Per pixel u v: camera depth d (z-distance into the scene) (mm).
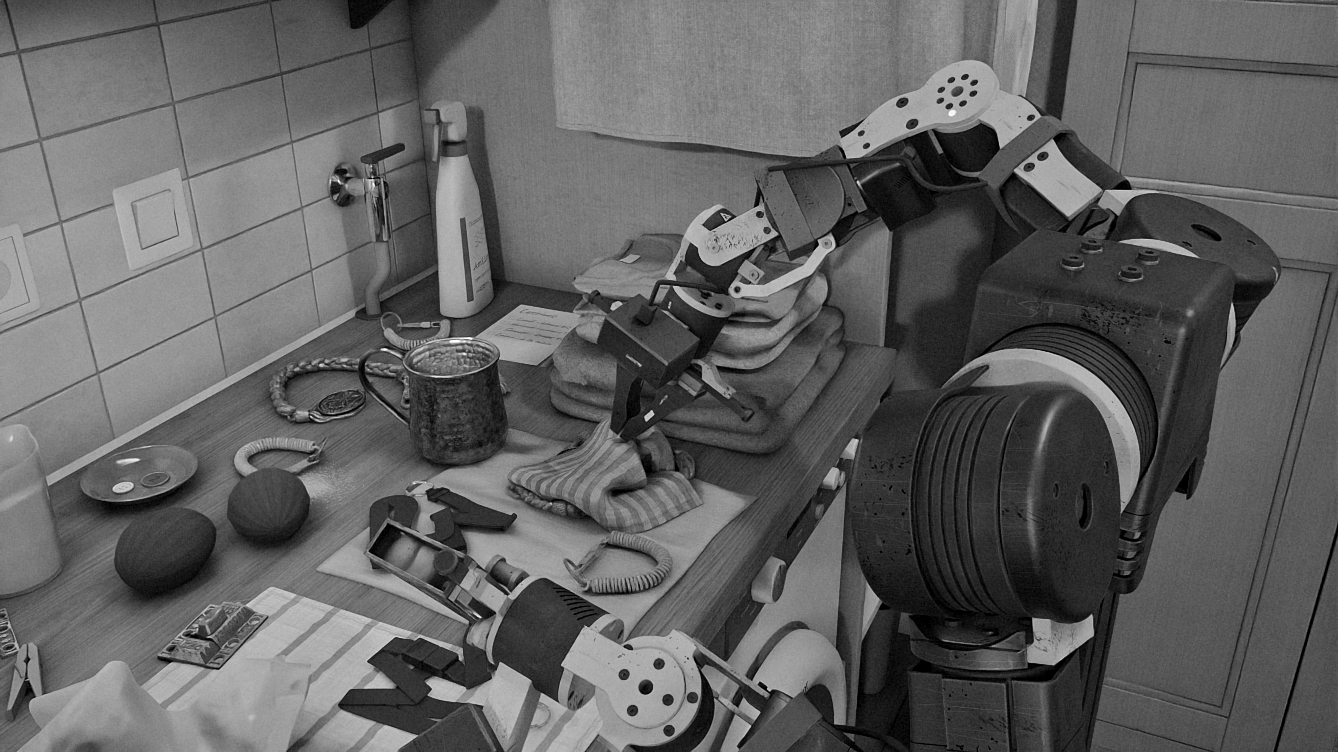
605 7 1137
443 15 1422
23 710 817
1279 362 1390
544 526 1016
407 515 1019
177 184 1165
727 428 1129
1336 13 1221
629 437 1046
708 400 1127
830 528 1393
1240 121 1305
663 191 1387
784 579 1160
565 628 637
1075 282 597
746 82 1100
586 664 620
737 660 1155
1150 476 585
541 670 636
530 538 1000
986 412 510
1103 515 526
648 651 617
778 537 1047
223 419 1202
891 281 2010
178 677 845
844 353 1307
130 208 1120
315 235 1360
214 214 1217
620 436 1050
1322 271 1329
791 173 913
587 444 1113
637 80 1141
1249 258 720
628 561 964
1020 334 602
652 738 603
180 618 908
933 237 1946
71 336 1088
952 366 2024
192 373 1229
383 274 1404
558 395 1203
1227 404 1436
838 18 1043
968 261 1936
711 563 965
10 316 1027
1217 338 624
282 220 1307
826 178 904
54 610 919
